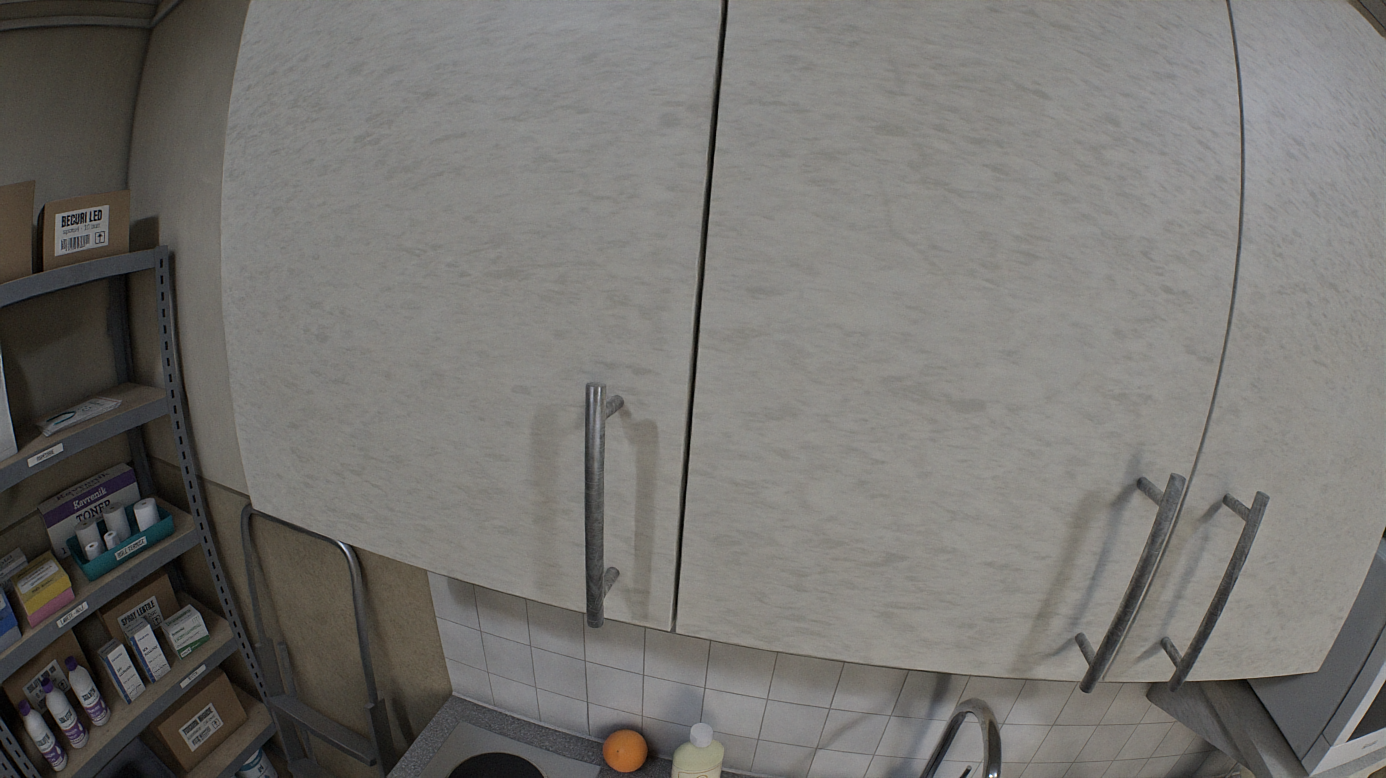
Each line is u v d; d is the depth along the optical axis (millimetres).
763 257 304
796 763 847
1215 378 259
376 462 414
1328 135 159
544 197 315
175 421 879
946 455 320
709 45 265
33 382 614
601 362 345
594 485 325
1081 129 235
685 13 260
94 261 570
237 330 407
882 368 311
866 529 346
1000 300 283
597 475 324
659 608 400
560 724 928
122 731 656
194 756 935
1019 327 285
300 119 323
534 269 333
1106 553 316
